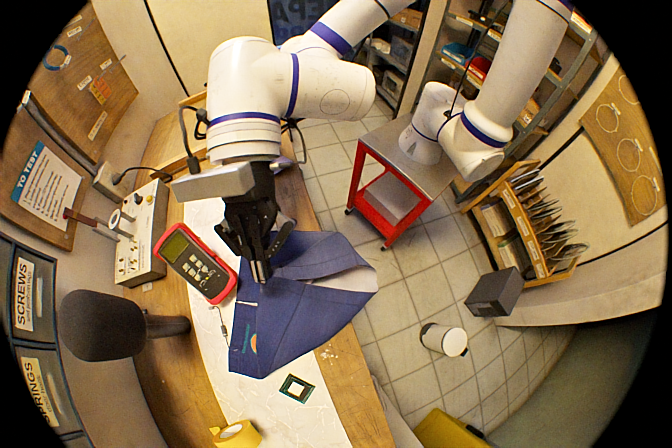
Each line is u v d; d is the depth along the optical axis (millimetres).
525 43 103
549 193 813
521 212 830
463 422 808
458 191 1364
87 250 222
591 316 299
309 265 307
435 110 476
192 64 677
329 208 1396
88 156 212
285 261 319
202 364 275
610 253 327
